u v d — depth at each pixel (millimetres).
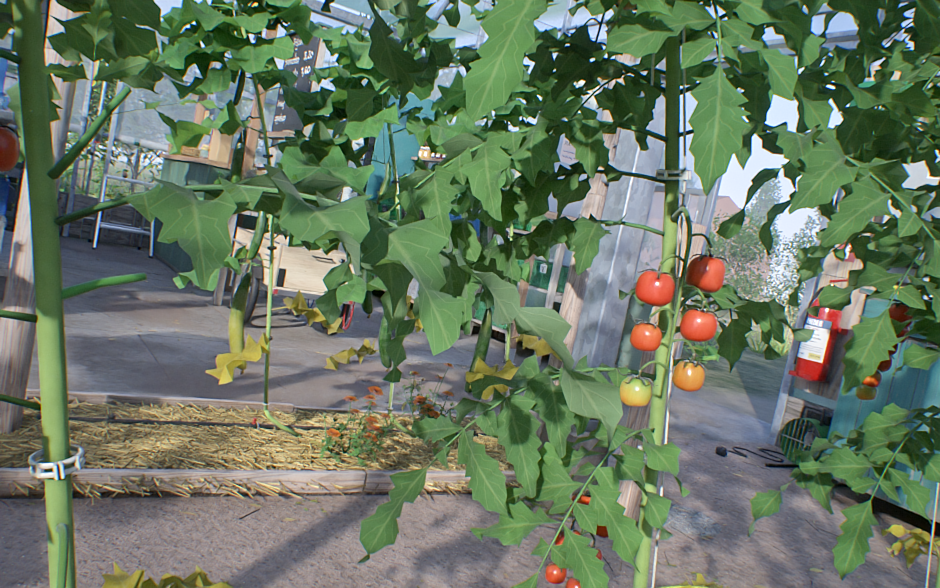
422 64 667
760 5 505
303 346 4154
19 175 5651
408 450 2477
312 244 2469
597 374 663
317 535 1847
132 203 385
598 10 529
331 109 2185
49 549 436
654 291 597
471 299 620
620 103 768
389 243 397
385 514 632
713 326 598
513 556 1963
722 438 4027
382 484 2194
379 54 644
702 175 440
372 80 2144
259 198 429
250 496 1996
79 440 1965
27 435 1946
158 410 2360
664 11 458
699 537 2402
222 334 4023
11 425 1943
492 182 564
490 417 634
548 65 724
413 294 6318
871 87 623
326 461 2220
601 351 2387
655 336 597
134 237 7264
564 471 617
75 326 3509
